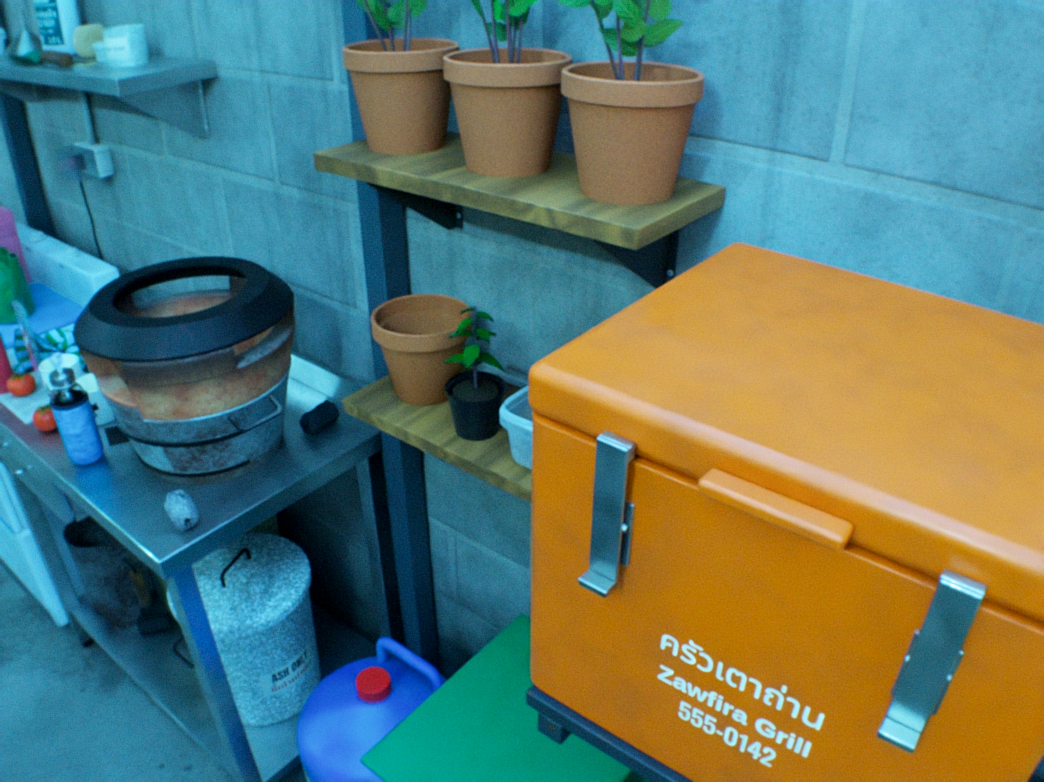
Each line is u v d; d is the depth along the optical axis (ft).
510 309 4.034
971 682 1.553
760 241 3.054
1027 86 2.261
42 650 6.658
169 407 4.005
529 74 2.841
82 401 4.411
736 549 1.807
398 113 3.284
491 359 3.685
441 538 5.277
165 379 3.872
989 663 1.510
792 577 1.739
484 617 5.354
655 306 2.282
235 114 4.798
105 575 6.013
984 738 1.583
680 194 2.933
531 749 3.796
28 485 5.309
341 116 4.217
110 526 4.202
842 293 2.383
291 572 5.390
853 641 1.703
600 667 2.303
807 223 2.906
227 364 3.975
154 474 4.523
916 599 1.562
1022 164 2.364
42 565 6.460
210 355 3.897
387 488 5.062
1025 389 1.900
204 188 5.357
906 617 1.593
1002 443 1.696
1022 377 1.952
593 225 2.704
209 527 4.136
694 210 2.885
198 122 4.993
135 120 5.590
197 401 4.022
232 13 4.428
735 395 1.865
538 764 3.724
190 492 4.386
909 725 1.638
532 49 3.200
